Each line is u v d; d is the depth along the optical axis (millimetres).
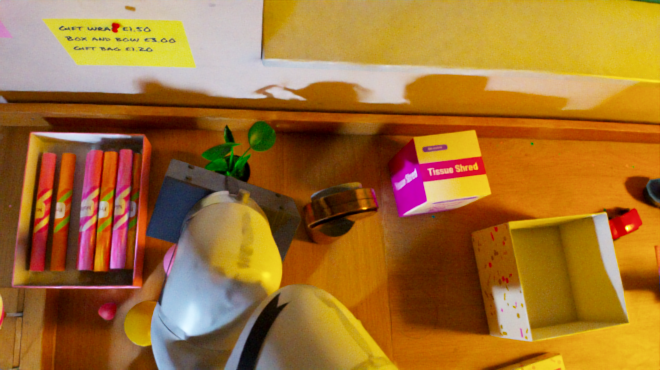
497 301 725
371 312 740
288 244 436
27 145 730
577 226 772
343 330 256
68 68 635
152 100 745
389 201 789
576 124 807
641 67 683
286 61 607
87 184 688
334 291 740
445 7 658
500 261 707
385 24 638
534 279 788
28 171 681
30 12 505
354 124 760
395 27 639
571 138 856
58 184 720
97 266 661
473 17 660
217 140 774
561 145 861
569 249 795
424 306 754
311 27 621
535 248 802
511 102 784
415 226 785
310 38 617
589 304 753
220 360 324
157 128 762
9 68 626
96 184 690
